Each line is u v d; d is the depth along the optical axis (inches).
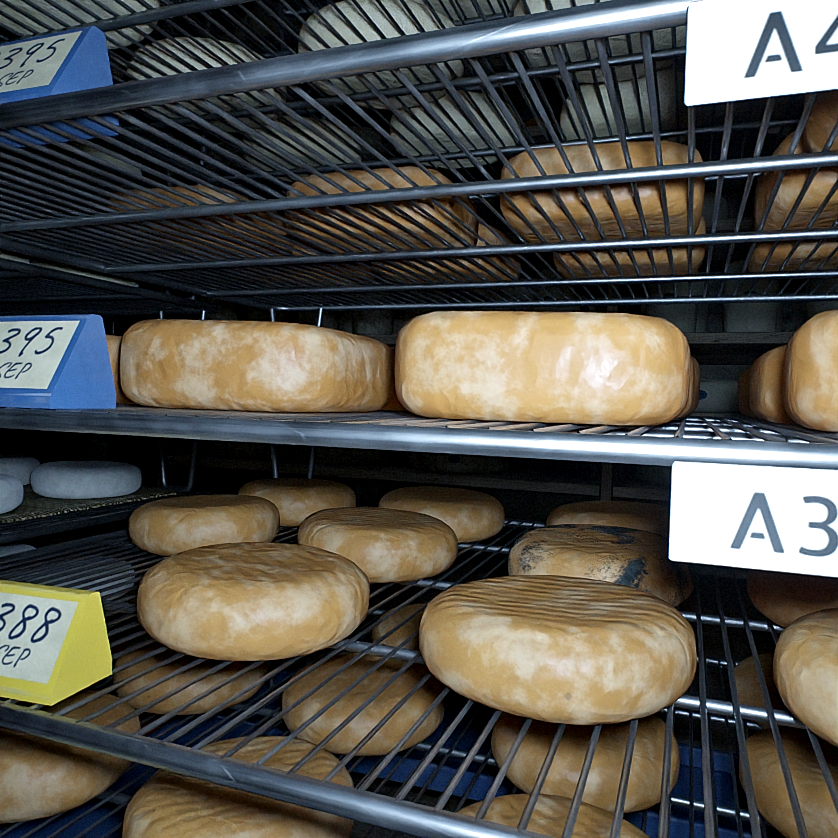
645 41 7.58
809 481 6.26
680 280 20.70
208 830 12.13
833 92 9.49
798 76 6.22
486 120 20.60
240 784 8.58
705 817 7.91
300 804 8.34
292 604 11.78
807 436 8.26
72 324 10.59
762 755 15.29
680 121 20.58
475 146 22.99
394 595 16.47
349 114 90.87
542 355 9.56
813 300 23.74
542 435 7.25
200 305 30.39
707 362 83.99
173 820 12.37
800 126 9.75
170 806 12.76
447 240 17.81
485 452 7.47
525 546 16.33
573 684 9.50
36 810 14.06
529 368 9.62
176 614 11.72
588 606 11.14
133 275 23.06
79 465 29.18
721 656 54.29
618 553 15.39
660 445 6.82
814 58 6.17
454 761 25.66
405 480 81.27
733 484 6.48
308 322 87.39
